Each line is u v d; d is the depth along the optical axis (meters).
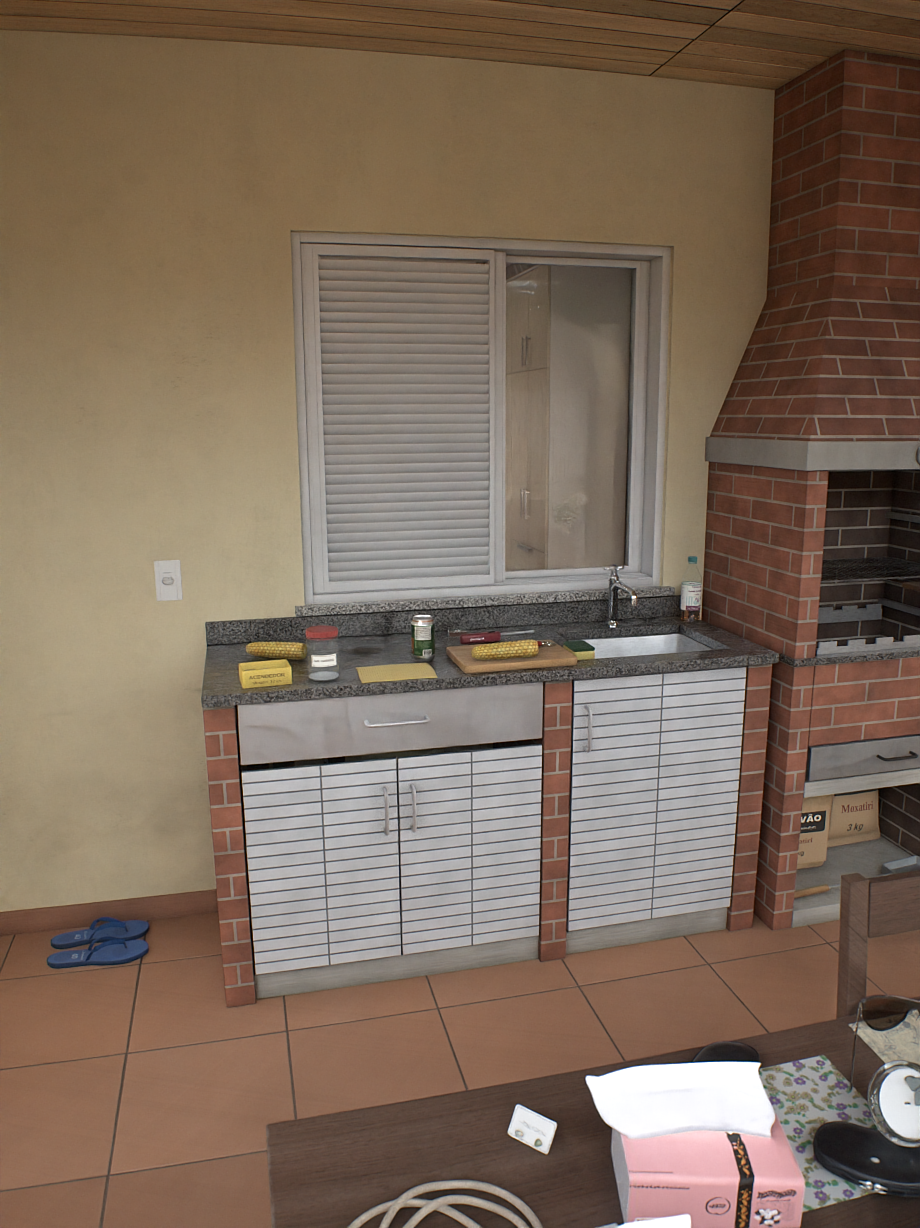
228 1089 2.143
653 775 2.617
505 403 2.889
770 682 2.647
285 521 2.746
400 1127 1.054
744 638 2.874
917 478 3.024
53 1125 2.016
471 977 2.590
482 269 2.766
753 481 2.771
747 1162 0.908
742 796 2.705
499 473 2.930
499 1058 2.252
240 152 2.507
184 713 2.791
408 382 2.789
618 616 3.041
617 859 2.646
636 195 2.795
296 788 2.370
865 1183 0.937
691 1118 0.934
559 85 2.673
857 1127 1.010
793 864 2.764
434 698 2.410
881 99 2.542
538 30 2.398
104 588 2.660
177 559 2.693
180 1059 2.246
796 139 2.740
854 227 2.602
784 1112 1.065
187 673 2.769
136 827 2.827
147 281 2.519
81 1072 2.192
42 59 2.342
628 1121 0.933
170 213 2.497
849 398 2.545
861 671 2.679
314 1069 2.214
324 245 2.637
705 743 2.636
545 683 2.478
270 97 2.495
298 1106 2.089
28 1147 1.949
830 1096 1.089
